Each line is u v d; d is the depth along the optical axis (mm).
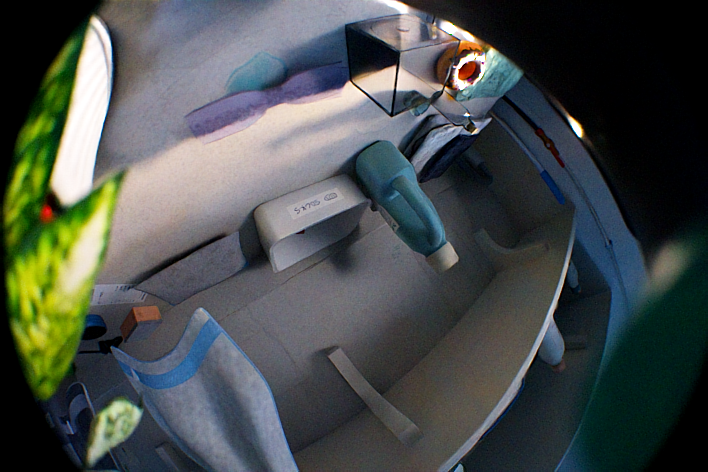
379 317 510
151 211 161
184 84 92
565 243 424
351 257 548
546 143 503
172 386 118
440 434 216
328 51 147
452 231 678
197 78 96
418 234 379
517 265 585
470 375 308
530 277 453
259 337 417
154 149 115
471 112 450
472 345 396
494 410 199
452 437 198
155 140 110
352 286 521
